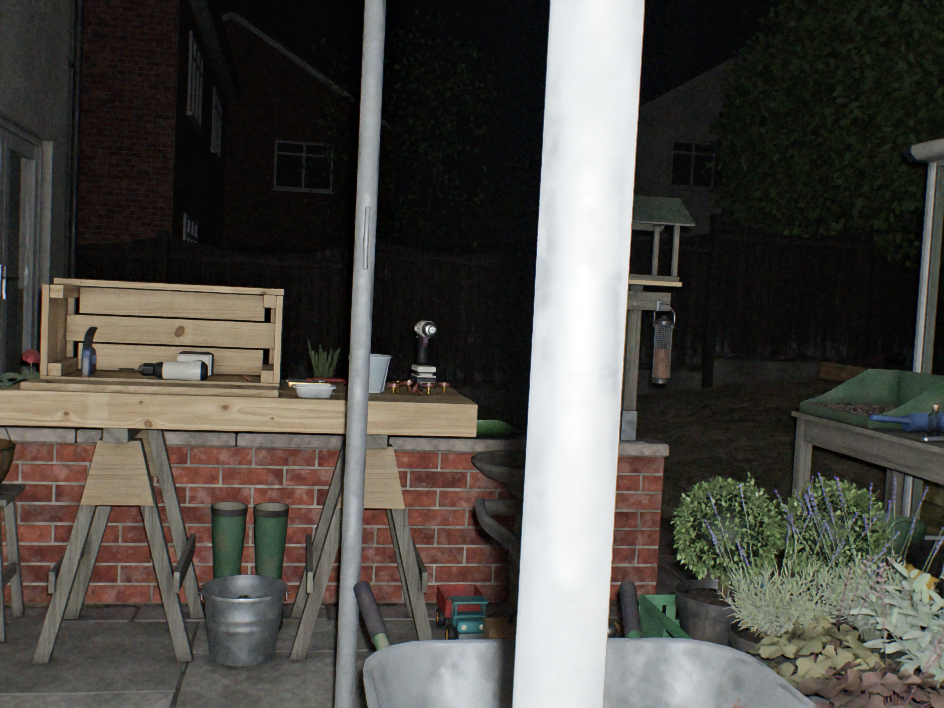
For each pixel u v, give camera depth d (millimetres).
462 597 3301
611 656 1598
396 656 1519
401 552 3101
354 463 1972
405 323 10186
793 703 1412
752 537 1925
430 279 10200
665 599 2099
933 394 3306
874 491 6445
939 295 9933
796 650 1605
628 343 3813
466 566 3723
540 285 443
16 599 3317
